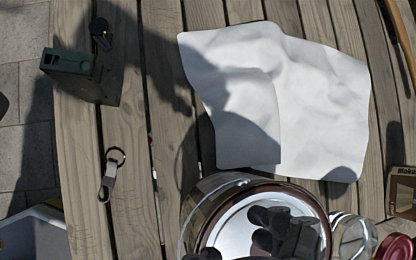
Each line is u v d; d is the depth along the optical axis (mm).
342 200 420
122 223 357
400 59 471
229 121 378
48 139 1026
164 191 371
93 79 217
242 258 77
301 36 429
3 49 1012
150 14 386
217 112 375
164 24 389
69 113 355
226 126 380
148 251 360
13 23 1026
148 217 364
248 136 351
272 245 161
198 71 390
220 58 391
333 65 432
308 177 404
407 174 389
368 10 465
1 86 1001
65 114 354
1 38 1012
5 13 1020
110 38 369
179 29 393
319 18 439
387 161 444
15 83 1014
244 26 396
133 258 356
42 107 1030
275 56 370
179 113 383
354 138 400
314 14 438
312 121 403
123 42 376
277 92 381
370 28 461
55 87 354
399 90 463
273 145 330
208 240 230
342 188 421
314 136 403
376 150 440
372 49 457
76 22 366
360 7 461
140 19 1129
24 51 1030
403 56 474
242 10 413
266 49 372
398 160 450
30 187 997
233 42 380
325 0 446
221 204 227
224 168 368
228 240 232
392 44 466
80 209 348
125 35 378
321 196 413
